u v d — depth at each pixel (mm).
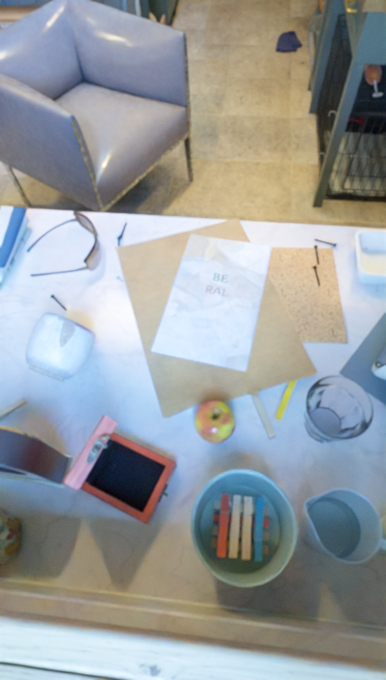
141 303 687
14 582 482
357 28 1472
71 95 1767
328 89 2075
